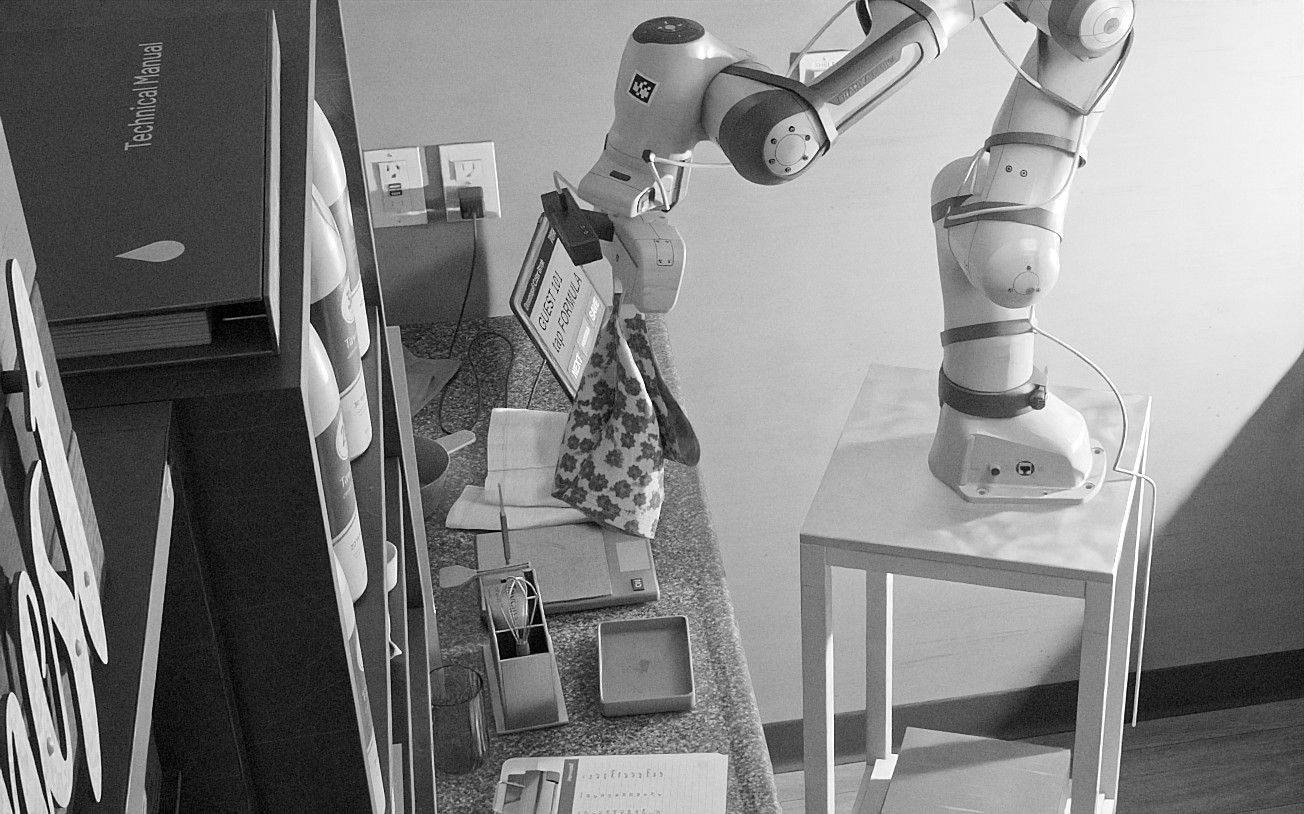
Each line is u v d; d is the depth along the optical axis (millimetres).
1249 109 3143
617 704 2329
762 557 3361
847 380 3222
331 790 1126
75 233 1042
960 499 2704
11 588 705
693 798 2234
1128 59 3049
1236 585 3642
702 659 2425
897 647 3528
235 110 1154
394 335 2212
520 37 2807
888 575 3120
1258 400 3439
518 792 2232
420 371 2889
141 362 1001
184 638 1027
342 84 1721
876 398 2888
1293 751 3691
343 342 1589
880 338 3197
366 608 1497
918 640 3532
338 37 1700
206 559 1032
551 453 2728
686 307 3086
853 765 3618
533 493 2640
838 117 2209
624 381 2348
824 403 3234
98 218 1054
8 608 698
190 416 989
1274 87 3134
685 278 3060
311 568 1050
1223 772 3641
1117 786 3296
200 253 1028
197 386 992
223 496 1016
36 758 668
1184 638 3678
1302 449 3517
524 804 2206
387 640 1481
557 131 2891
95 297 993
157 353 1008
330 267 1555
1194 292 3294
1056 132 2484
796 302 3127
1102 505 2706
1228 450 3479
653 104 2178
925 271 3154
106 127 1135
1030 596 3541
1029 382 2678
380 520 1582
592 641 2443
